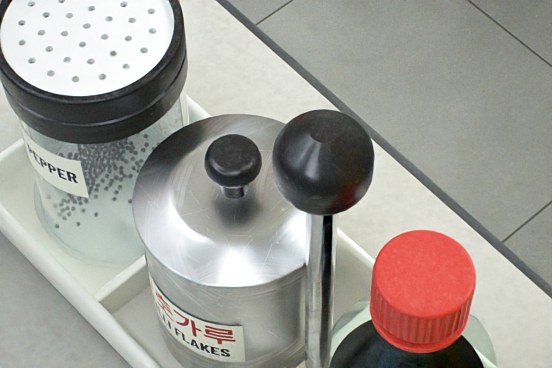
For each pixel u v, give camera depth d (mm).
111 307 509
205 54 589
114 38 451
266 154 447
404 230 538
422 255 371
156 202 439
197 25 598
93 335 514
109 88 440
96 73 443
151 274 460
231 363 475
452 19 1589
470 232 538
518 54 1559
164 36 452
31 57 447
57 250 529
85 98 437
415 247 373
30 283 527
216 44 592
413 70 1548
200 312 448
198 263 428
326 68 1551
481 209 1444
